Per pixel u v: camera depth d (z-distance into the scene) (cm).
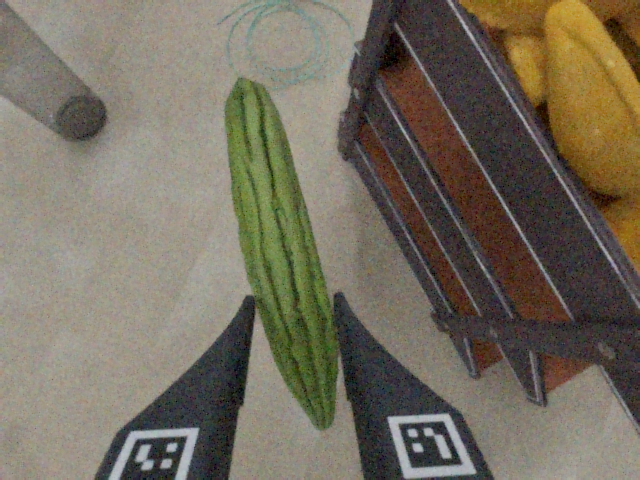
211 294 43.7
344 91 48.8
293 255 17.2
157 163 45.6
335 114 48.2
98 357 41.8
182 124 46.6
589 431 44.2
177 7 49.1
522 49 18.2
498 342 30.6
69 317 42.2
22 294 42.2
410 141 29.8
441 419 10.7
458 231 29.6
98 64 47.1
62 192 44.3
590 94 14.4
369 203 46.7
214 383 12.2
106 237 43.9
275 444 41.6
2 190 43.9
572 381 44.9
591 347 20.3
